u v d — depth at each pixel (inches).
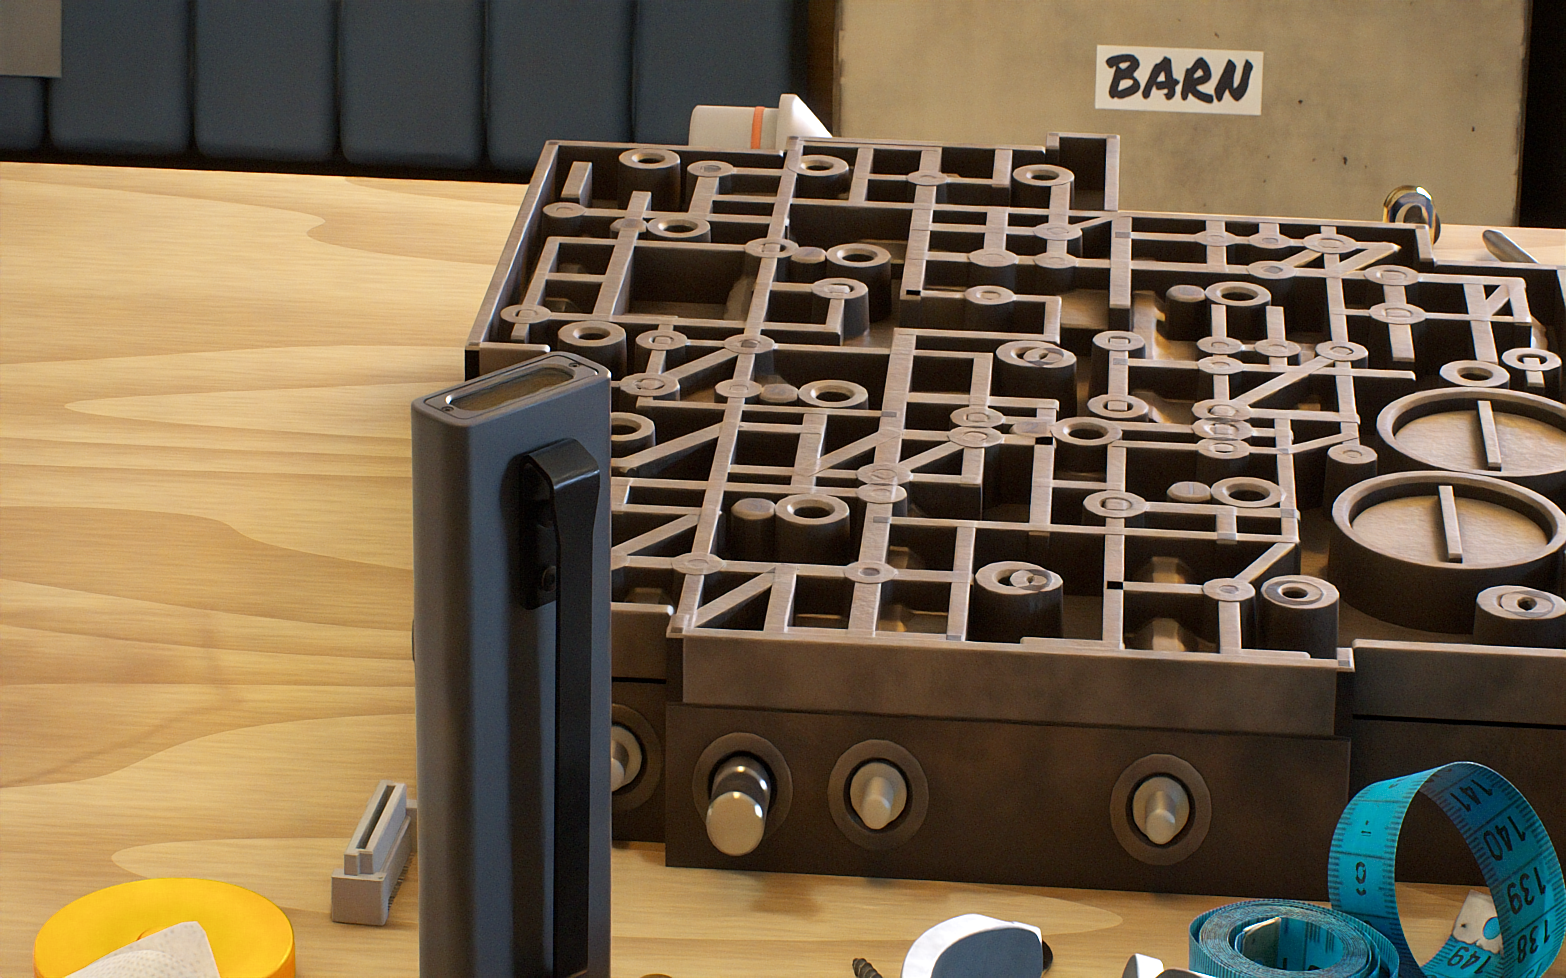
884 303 42.70
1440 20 91.73
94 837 35.59
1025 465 38.51
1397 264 43.27
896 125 93.31
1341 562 36.85
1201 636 35.70
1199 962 32.39
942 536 36.81
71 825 35.78
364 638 39.15
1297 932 33.04
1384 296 42.00
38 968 32.42
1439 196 92.84
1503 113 92.21
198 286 47.21
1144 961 29.77
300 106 112.29
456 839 28.15
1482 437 38.90
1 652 38.75
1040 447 38.40
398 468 42.72
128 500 41.89
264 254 48.16
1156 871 34.98
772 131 47.89
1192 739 34.63
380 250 48.34
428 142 112.18
